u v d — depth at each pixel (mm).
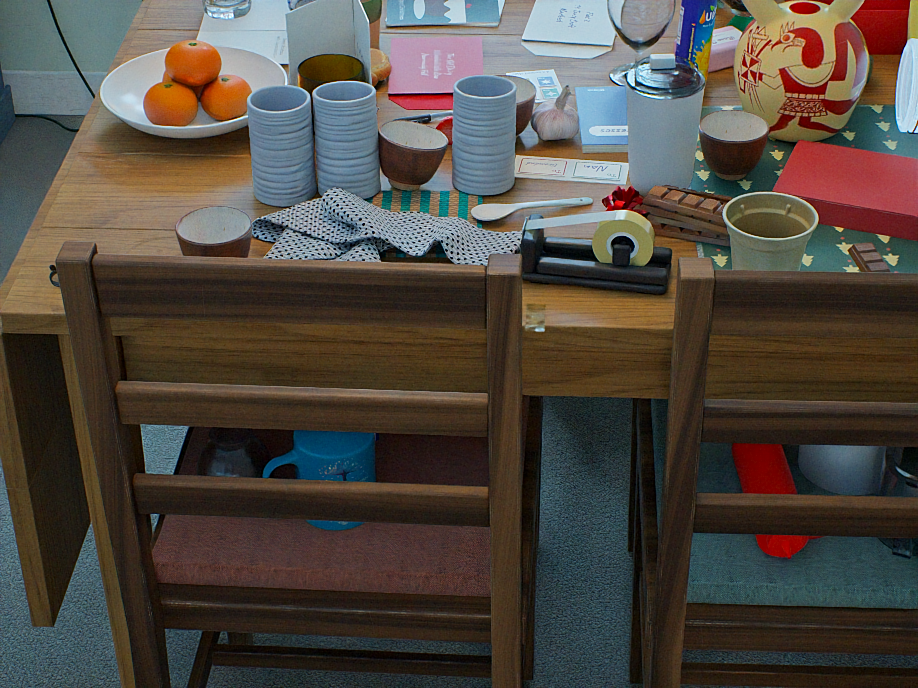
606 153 2162
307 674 2530
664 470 1789
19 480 2019
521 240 1907
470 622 1971
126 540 1876
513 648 1936
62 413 2151
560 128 2161
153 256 1667
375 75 2295
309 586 1995
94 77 3854
